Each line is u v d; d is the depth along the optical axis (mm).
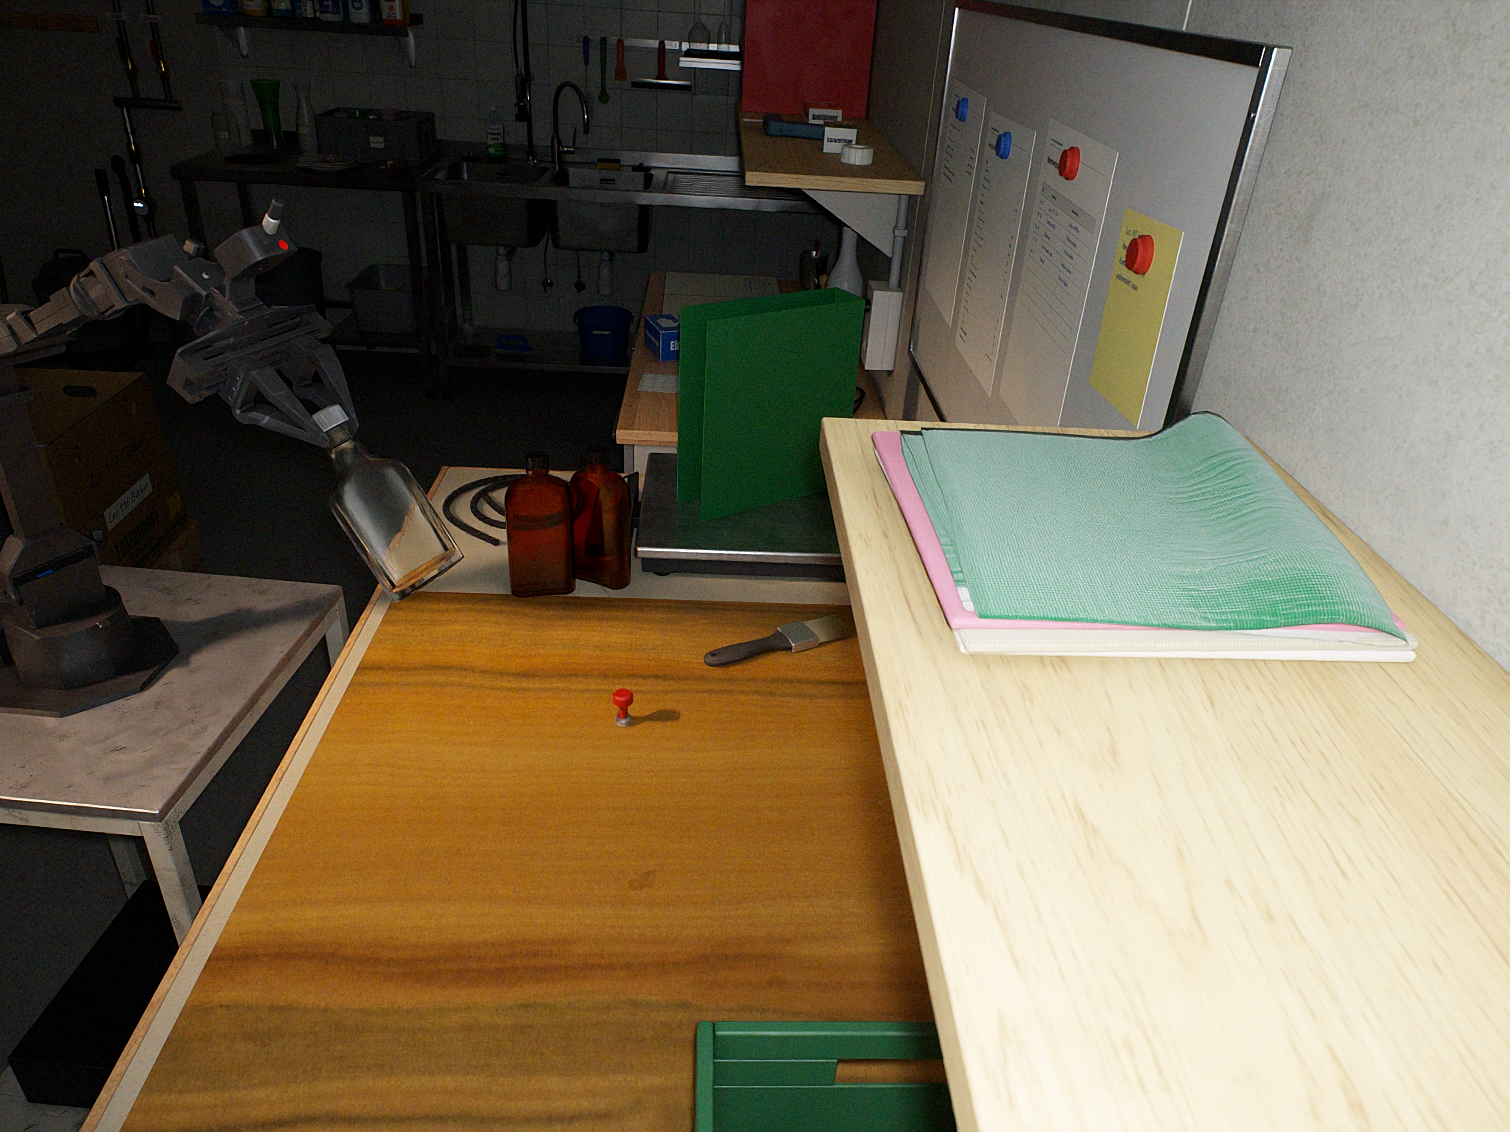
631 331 4937
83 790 1115
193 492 3607
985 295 1290
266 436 4041
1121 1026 285
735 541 1574
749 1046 735
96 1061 1452
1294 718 412
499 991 940
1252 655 443
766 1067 747
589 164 4534
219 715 1234
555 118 4381
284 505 3565
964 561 460
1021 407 1128
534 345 4605
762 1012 938
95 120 4411
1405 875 341
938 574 459
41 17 4200
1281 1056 280
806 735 1279
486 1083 864
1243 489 520
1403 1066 279
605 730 1264
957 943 306
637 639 1437
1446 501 497
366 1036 894
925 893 326
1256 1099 268
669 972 969
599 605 1506
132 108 4393
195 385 845
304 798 1135
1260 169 677
